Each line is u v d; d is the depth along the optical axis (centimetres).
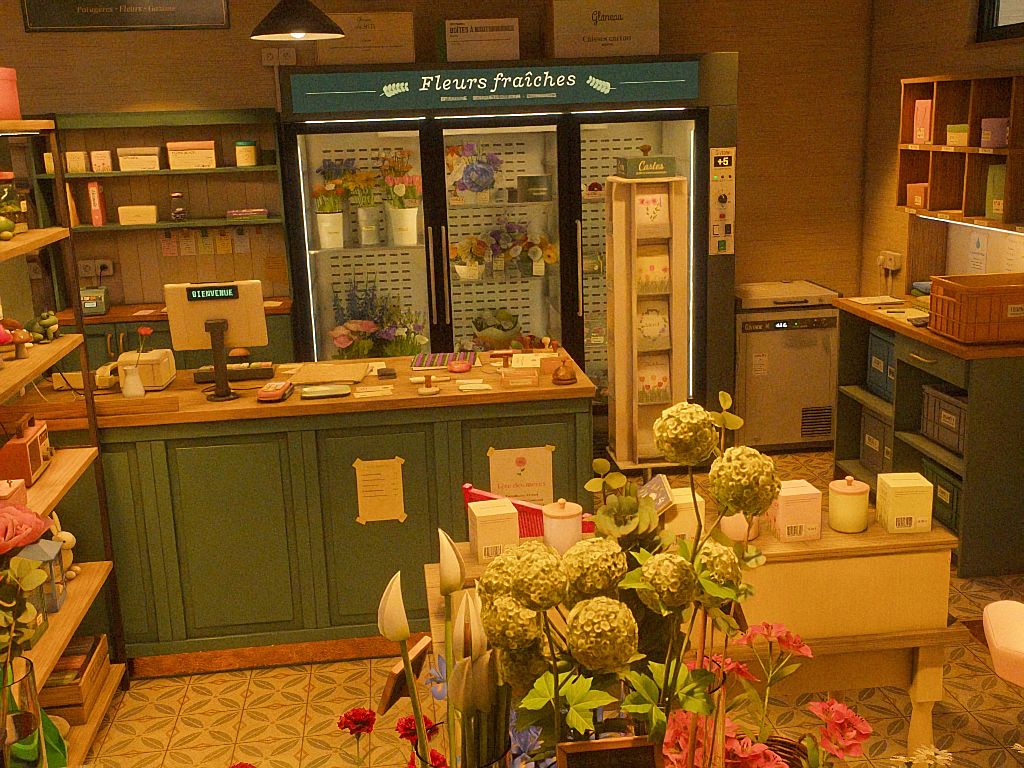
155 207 565.1
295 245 519.5
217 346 369.9
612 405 415.6
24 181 571.3
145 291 591.2
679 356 400.5
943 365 434.6
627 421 404.0
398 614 141.1
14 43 559.2
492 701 146.9
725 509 118.0
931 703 232.0
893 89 584.6
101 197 564.3
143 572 372.9
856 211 628.8
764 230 625.3
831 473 563.8
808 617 221.7
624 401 402.1
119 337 559.4
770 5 596.9
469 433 374.7
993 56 490.3
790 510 220.4
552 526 217.0
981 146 452.4
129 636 377.6
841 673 230.0
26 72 562.8
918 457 489.4
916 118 511.5
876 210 612.4
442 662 197.2
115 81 568.4
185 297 367.4
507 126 517.9
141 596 374.2
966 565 435.8
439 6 577.7
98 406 357.2
